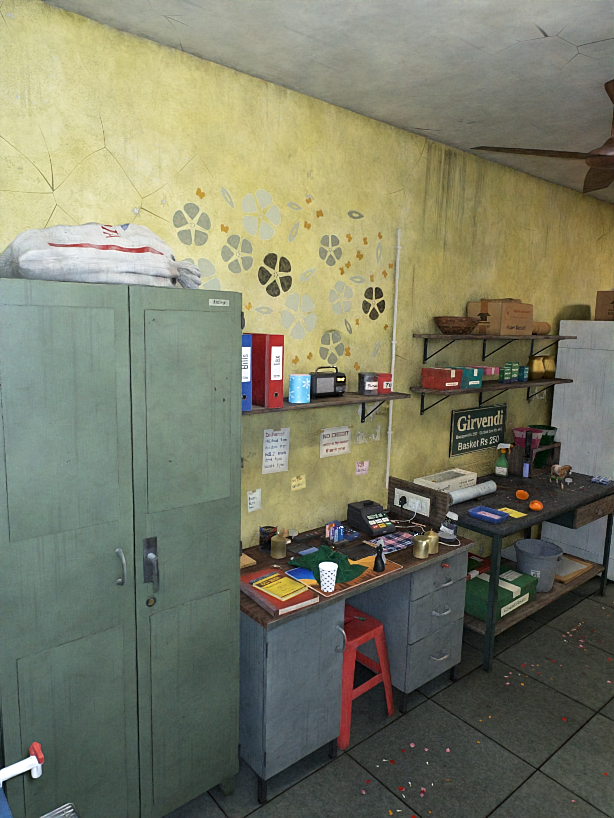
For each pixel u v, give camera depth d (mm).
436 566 2626
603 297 4096
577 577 3656
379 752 2404
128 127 2035
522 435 3807
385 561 2473
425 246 3153
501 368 3545
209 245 2302
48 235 1611
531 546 3623
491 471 3899
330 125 2617
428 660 2685
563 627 3443
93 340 1586
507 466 3802
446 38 1980
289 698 2124
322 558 2451
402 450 3256
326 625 2202
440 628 2716
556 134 2939
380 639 2569
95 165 1980
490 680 2911
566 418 4186
